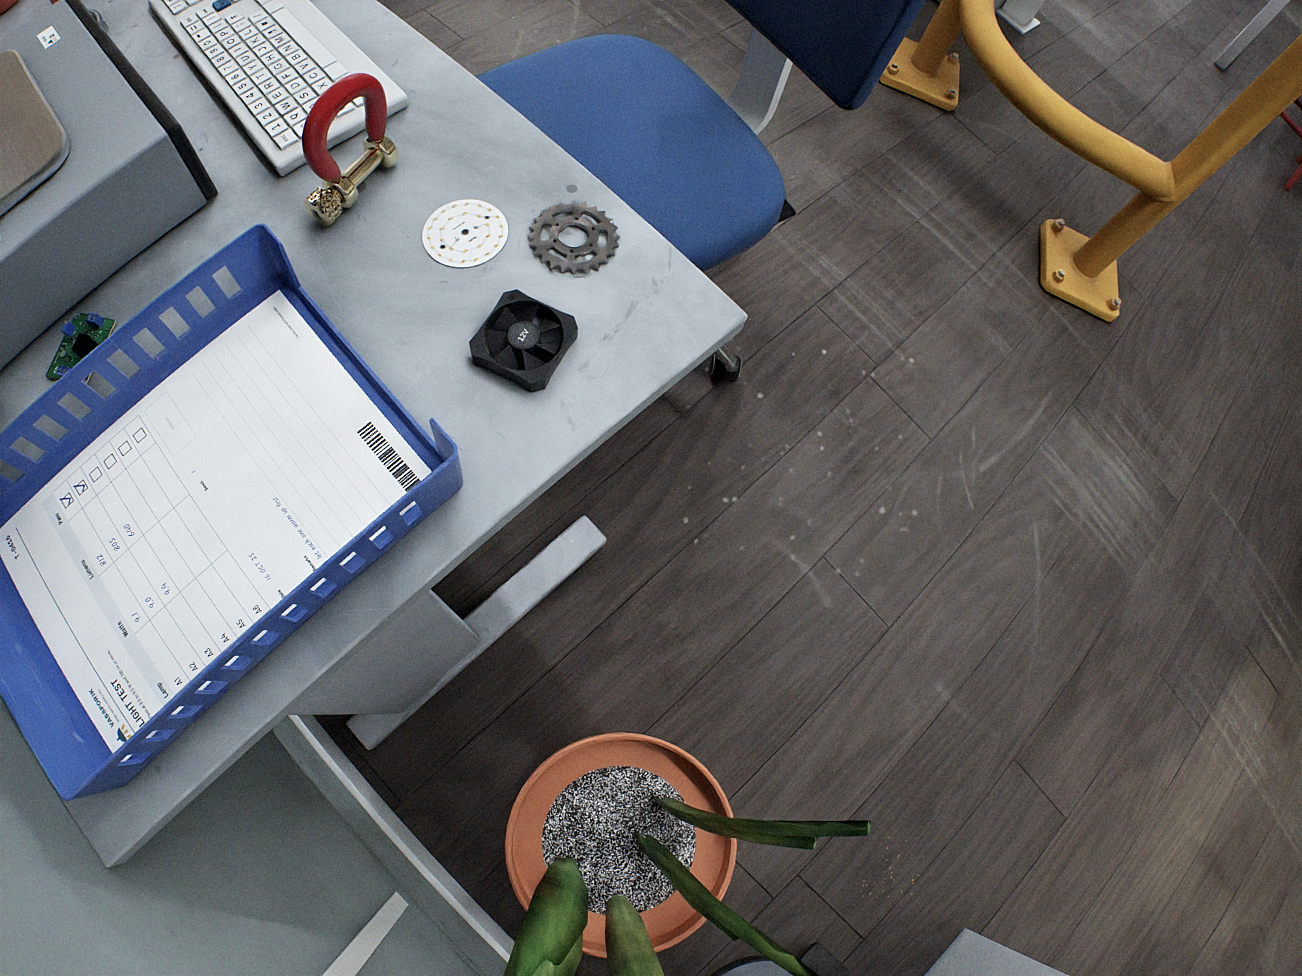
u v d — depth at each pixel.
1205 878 1.190
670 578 1.234
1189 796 1.235
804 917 1.104
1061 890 1.158
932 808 1.177
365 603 0.447
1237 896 1.185
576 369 0.507
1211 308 1.609
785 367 1.369
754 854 1.126
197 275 0.430
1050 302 1.513
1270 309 1.661
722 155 0.946
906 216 1.520
